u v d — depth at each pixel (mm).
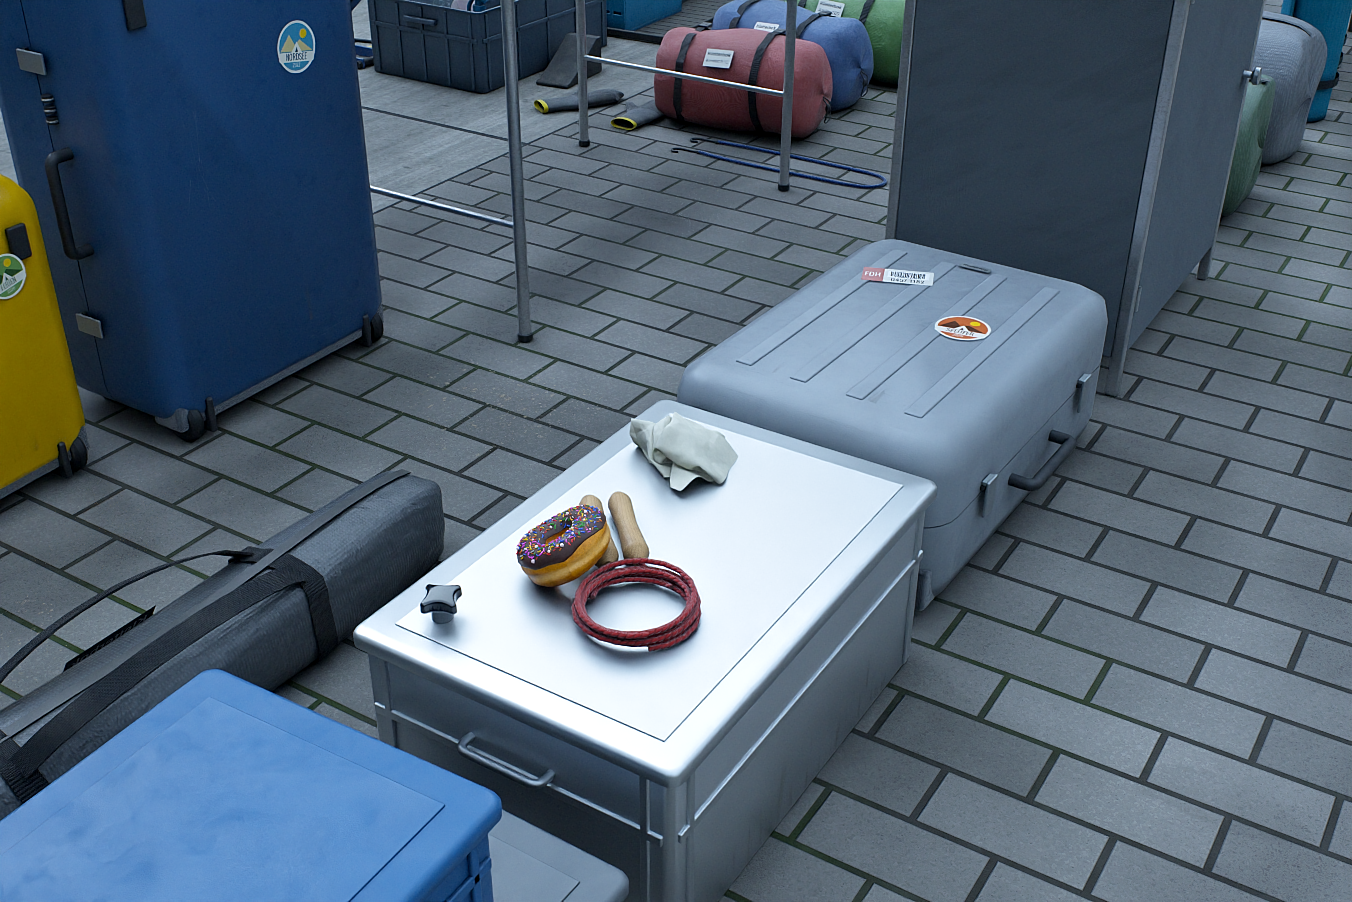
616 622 1496
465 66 3924
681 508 1682
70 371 2176
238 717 1198
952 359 2025
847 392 1939
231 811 1106
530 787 1400
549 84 4000
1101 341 2233
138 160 2071
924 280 2249
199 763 1151
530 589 1544
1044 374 2047
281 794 1122
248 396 2391
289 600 1767
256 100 2222
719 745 1394
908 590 1780
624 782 1360
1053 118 2325
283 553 1814
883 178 3376
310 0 2258
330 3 2296
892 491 1717
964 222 2489
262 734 1180
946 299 2196
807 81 3507
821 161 3472
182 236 2172
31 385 2109
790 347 2053
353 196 2462
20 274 2033
